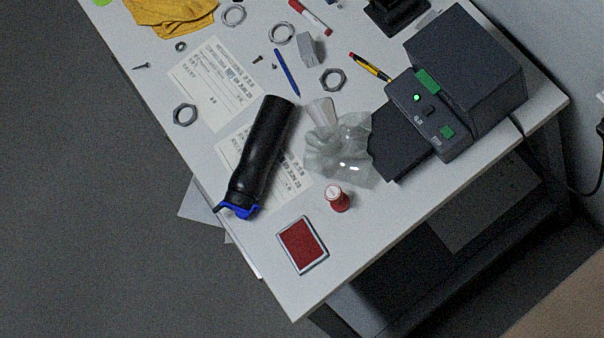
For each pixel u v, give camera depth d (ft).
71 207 9.871
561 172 7.459
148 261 9.355
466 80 6.026
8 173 10.271
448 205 8.190
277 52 7.039
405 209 6.225
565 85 6.345
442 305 7.876
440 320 8.388
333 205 6.296
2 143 10.486
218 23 7.342
